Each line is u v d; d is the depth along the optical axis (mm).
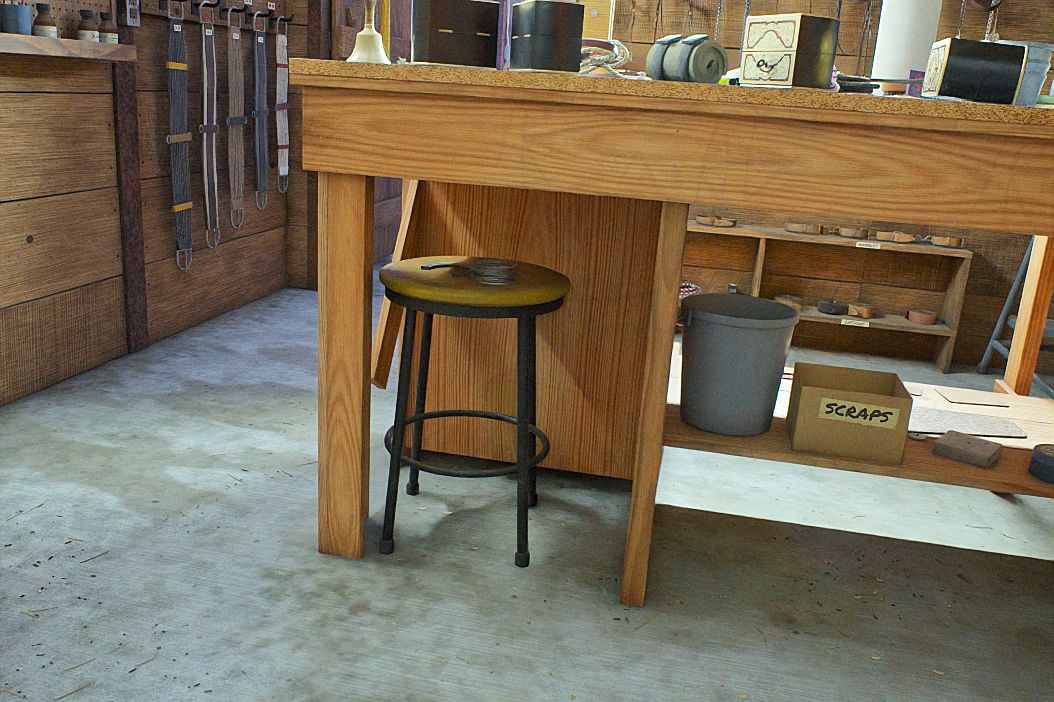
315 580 1686
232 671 1410
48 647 1433
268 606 1592
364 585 1680
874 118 1328
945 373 3352
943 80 1323
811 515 2098
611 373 2050
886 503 2189
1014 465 1674
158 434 2309
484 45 1509
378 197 4547
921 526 2076
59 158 2519
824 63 1389
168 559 1721
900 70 1845
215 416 2458
